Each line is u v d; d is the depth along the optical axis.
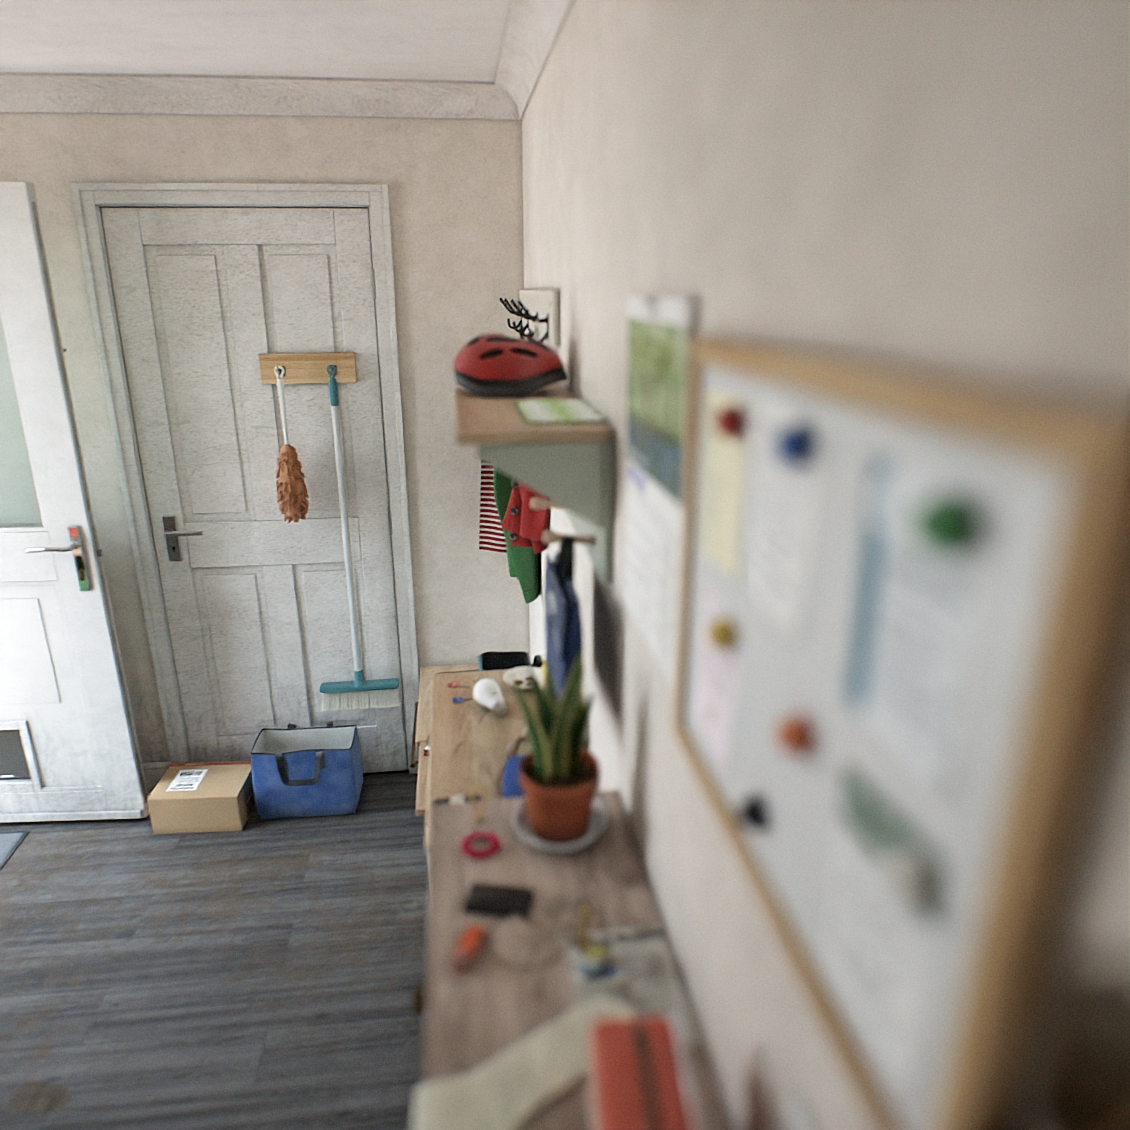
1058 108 0.317
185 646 2.849
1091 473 0.285
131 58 2.070
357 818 2.851
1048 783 0.315
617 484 1.241
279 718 2.994
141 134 2.341
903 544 0.421
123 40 1.919
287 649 2.905
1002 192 0.353
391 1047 1.980
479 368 1.581
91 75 2.207
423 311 2.604
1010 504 0.338
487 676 1.996
